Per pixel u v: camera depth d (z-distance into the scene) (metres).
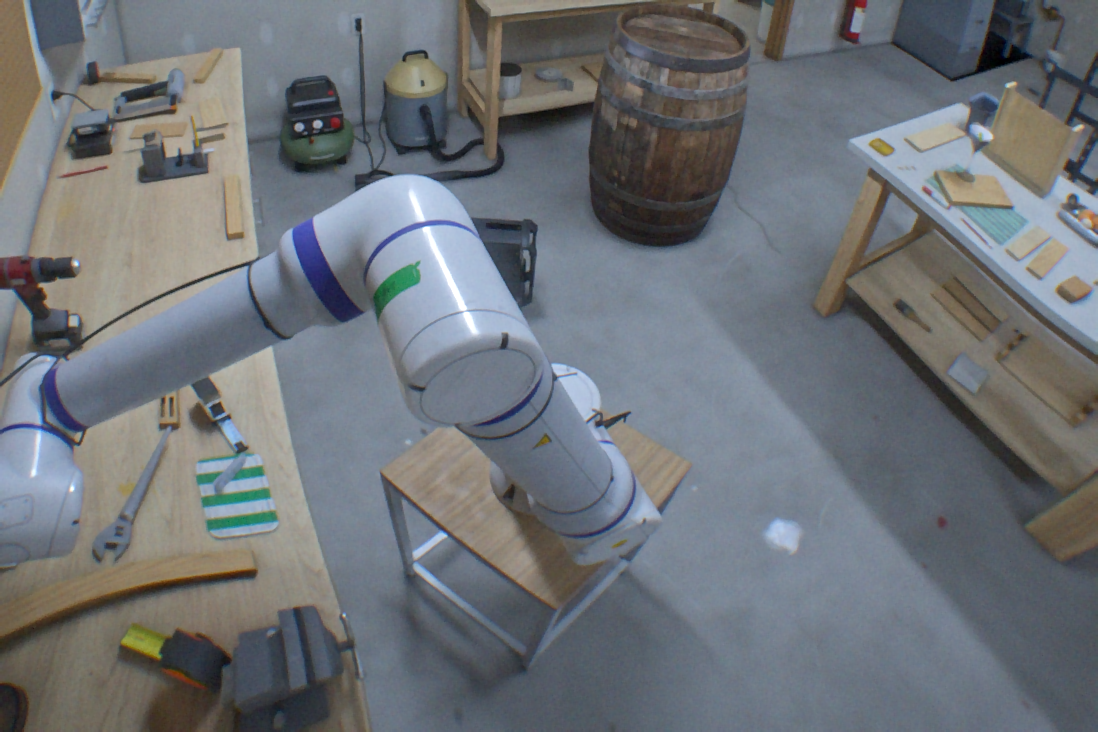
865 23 4.891
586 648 1.274
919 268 2.323
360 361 2.210
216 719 0.569
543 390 0.586
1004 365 1.778
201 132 1.828
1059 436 1.518
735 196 3.169
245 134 1.835
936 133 2.170
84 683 0.589
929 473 1.656
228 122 1.885
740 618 1.319
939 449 1.735
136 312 1.194
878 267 2.351
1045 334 1.889
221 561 0.730
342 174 3.207
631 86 2.535
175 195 1.560
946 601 1.313
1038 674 1.210
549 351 2.302
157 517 0.786
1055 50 5.000
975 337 1.931
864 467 1.734
